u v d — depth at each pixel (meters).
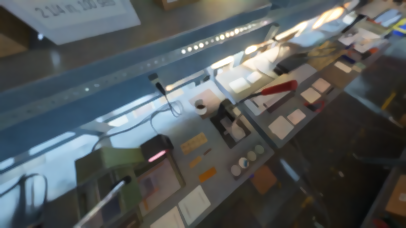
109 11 0.143
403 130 1.614
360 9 1.291
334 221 1.122
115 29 0.160
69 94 0.342
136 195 0.291
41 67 0.125
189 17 0.188
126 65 0.157
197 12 0.197
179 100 0.688
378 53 0.980
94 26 0.147
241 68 0.836
